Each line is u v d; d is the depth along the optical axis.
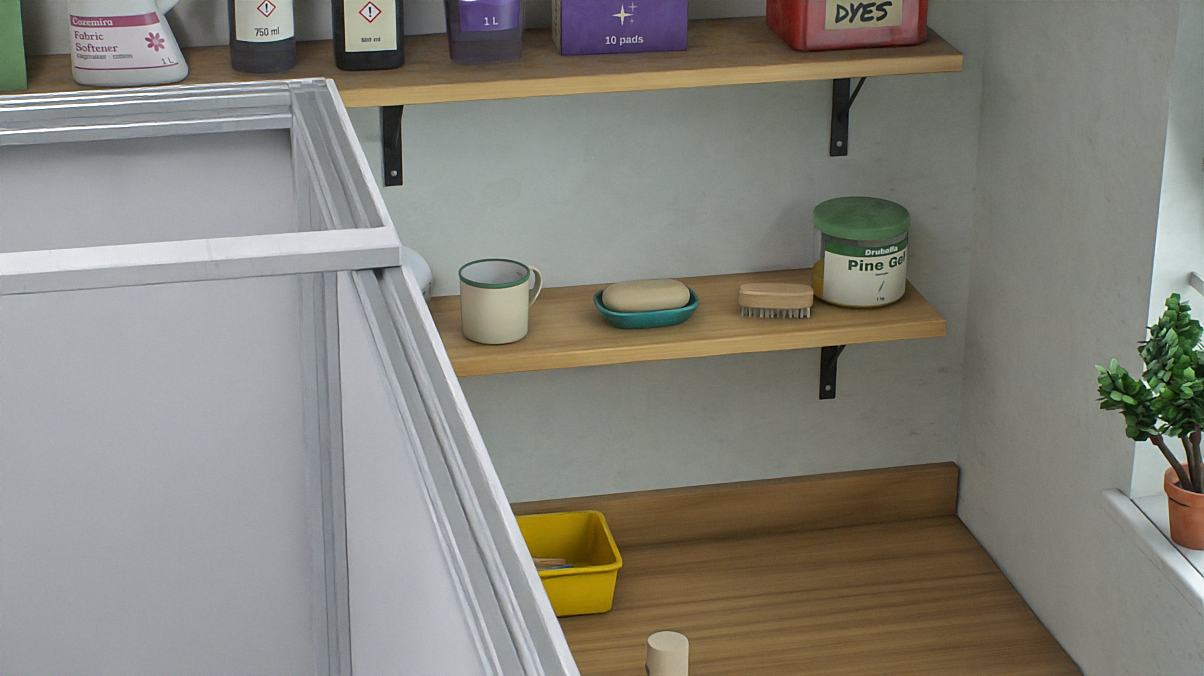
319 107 1.919
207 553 2.107
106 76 2.742
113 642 2.120
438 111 3.004
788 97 3.101
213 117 1.936
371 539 1.903
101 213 1.971
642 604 3.125
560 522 3.192
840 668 2.983
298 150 1.956
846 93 3.111
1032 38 2.980
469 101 3.008
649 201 3.113
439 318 3.026
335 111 1.891
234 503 2.095
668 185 3.110
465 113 3.013
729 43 2.933
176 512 2.086
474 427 1.365
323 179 1.748
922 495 3.343
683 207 3.126
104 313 2.004
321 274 2.008
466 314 2.950
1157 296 2.713
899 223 3.034
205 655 2.144
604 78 2.811
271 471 2.091
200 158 1.972
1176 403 2.554
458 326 3.003
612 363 2.952
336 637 2.139
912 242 3.219
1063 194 2.925
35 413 2.024
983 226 3.191
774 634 3.057
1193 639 2.673
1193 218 2.685
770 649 3.023
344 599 2.119
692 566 3.219
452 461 1.341
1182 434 2.584
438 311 3.047
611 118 3.058
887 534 3.307
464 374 2.914
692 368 3.217
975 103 3.162
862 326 3.013
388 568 1.803
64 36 2.867
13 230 1.961
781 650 3.021
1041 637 3.056
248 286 2.022
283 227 2.010
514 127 3.034
